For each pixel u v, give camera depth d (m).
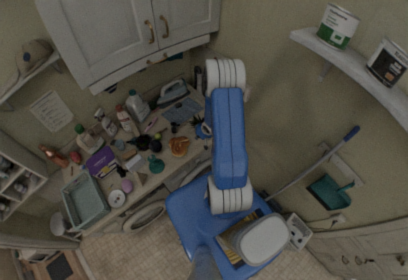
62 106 0.751
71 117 0.846
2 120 0.464
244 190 0.388
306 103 0.682
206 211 0.510
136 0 0.435
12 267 0.835
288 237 0.324
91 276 1.197
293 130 0.848
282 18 0.512
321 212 0.981
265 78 0.800
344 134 0.584
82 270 1.218
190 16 0.639
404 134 0.326
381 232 0.528
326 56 0.318
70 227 1.061
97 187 0.842
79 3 0.311
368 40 0.303
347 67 0.287
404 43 0.198
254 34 0.672
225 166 0.365
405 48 0.204
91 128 0.895
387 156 0.424
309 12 0.411
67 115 0.814
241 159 0.366
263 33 0.632
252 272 0.408
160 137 1.035
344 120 0.553
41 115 0.667
